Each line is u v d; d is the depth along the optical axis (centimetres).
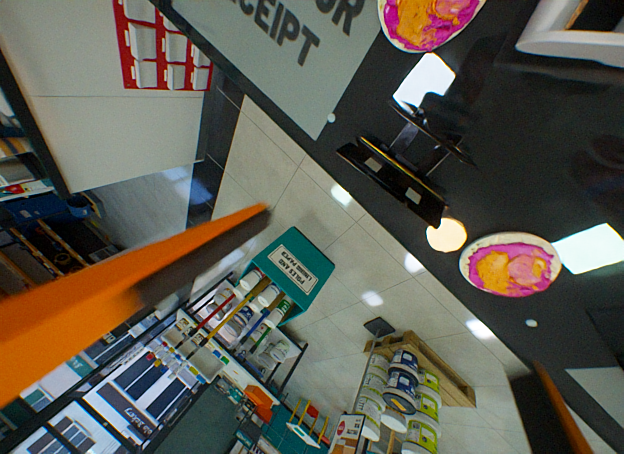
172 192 258.7
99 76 99.2
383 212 31.5
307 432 521.8
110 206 398.5
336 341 253.2
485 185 23.8
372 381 178.5
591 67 16.7
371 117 25.8
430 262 32.0
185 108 145.0
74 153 114.6
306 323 266.0
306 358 322.6
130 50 100.1
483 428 204.1
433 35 18.5
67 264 486.3
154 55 107.8
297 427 387.3
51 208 484.5
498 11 17.4
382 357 194.8
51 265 432.8
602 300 24.1
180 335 253.3
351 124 27.3
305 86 27.6
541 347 30.4
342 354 262.5
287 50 26.4
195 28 30.7
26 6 71.9
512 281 25.7
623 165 18.4
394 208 30.3
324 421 448.2
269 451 495.7
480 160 22.9
